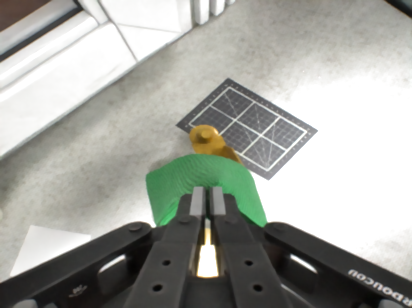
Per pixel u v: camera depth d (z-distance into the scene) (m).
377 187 0.359
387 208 0.355
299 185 0.358
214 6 0.376
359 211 0.354
